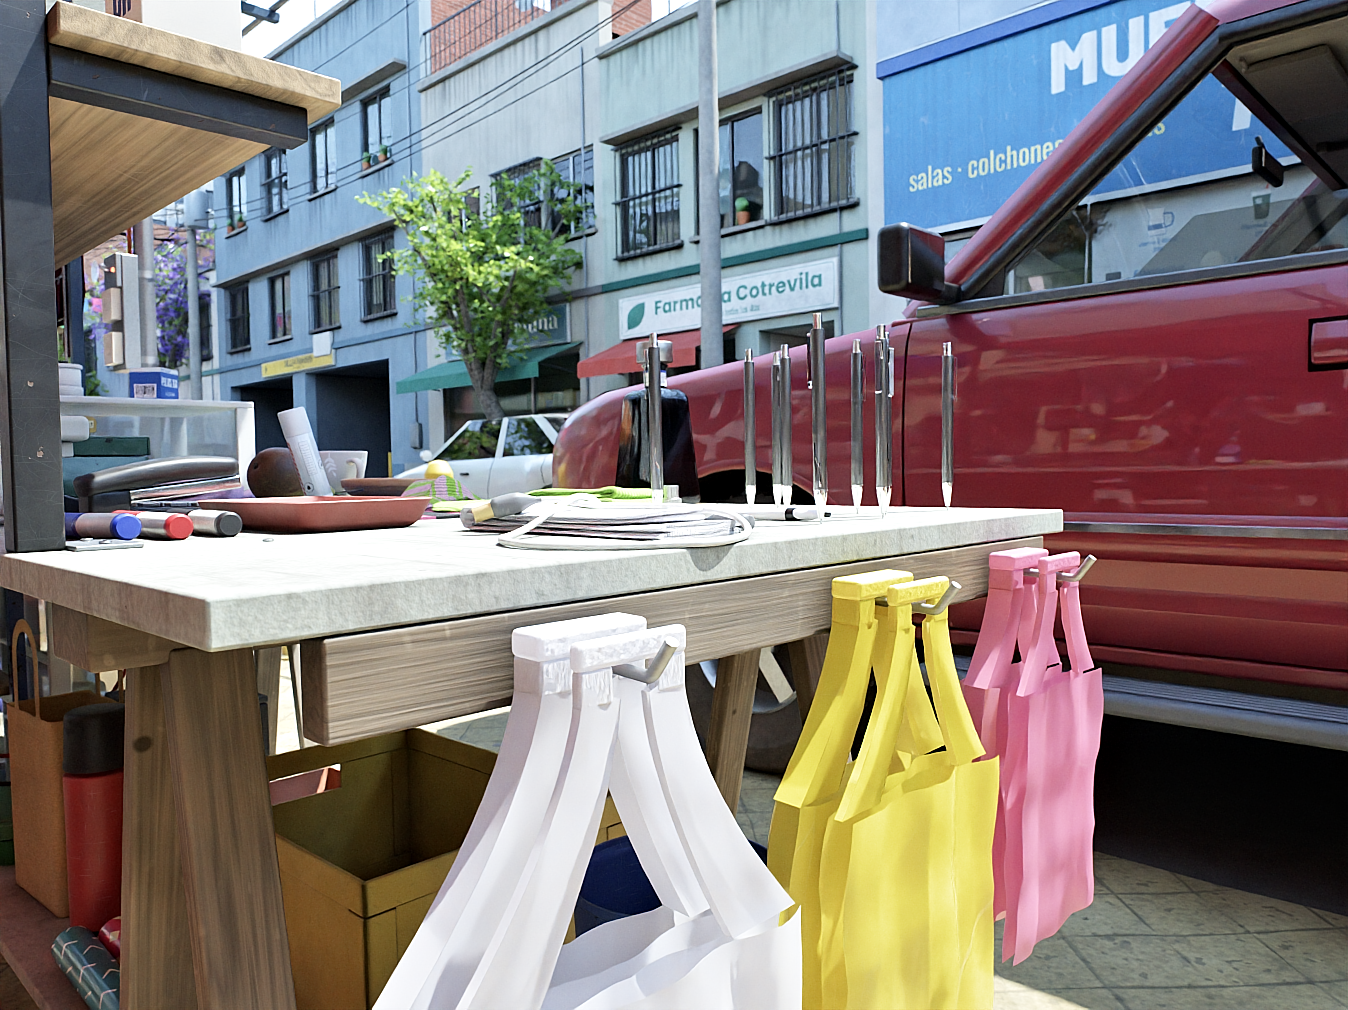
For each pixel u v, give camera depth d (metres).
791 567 0.553
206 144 0.704
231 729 0.529
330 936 0.832
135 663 0.503
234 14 0.625
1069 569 0.717
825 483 0.667
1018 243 2.041
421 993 0.360
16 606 1.677
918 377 2.131
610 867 0.812
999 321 2.019
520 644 0.400
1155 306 1.803
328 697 0.354
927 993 0.583
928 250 1.991
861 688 0.566
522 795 0.391
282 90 0.610
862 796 0.525
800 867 0.530
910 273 1.941
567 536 0.592
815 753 0.545
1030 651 0.681
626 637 0.394
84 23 0.529
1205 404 1.727
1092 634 1.924
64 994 0.995
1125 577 1.853
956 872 0.598
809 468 2.333
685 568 0.489
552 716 0.399
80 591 0.424
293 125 0.632
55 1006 0.972
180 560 0.466
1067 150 1.998
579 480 2.946
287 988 0.524
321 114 0.650
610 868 0.812
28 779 1.218
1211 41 1.830
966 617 2.104
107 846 1.103
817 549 0.570
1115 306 1.857
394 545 0.541
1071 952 1.580
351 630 0.360
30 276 0.528
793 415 2.365
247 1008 0.509
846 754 0.561
